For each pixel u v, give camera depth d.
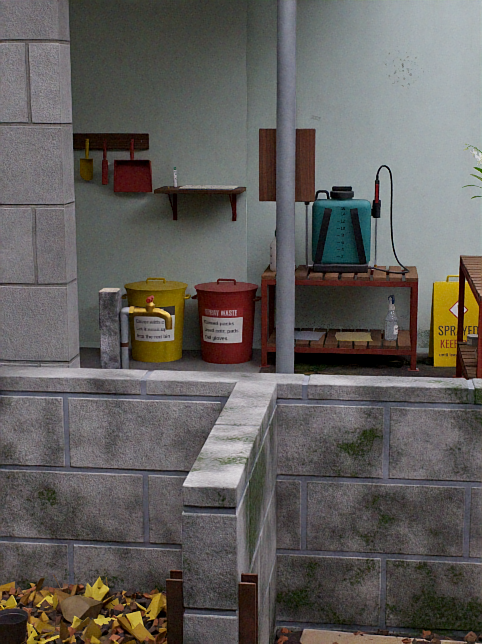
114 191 6.613
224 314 6.334
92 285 6.788
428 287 6.624
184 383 2.713
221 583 1.990
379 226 6.591
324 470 2.711
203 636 2.014
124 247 6.719
